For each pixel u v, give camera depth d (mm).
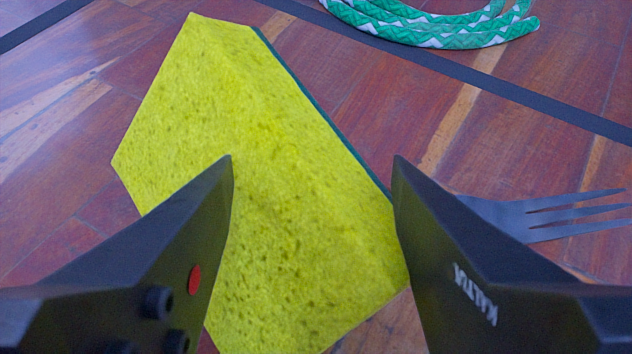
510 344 69
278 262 125
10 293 58
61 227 217
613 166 253
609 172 250
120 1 333
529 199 231
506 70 301
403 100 279
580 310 52
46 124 257
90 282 73
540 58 310
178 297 91
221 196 112
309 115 137
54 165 239
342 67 296
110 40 305
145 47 302
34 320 50
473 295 79
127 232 87
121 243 84
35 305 51
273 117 123
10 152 243
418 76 294
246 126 126
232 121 128
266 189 124
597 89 292
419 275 106
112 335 67
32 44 299
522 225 224
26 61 289
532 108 279
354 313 113
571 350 54
